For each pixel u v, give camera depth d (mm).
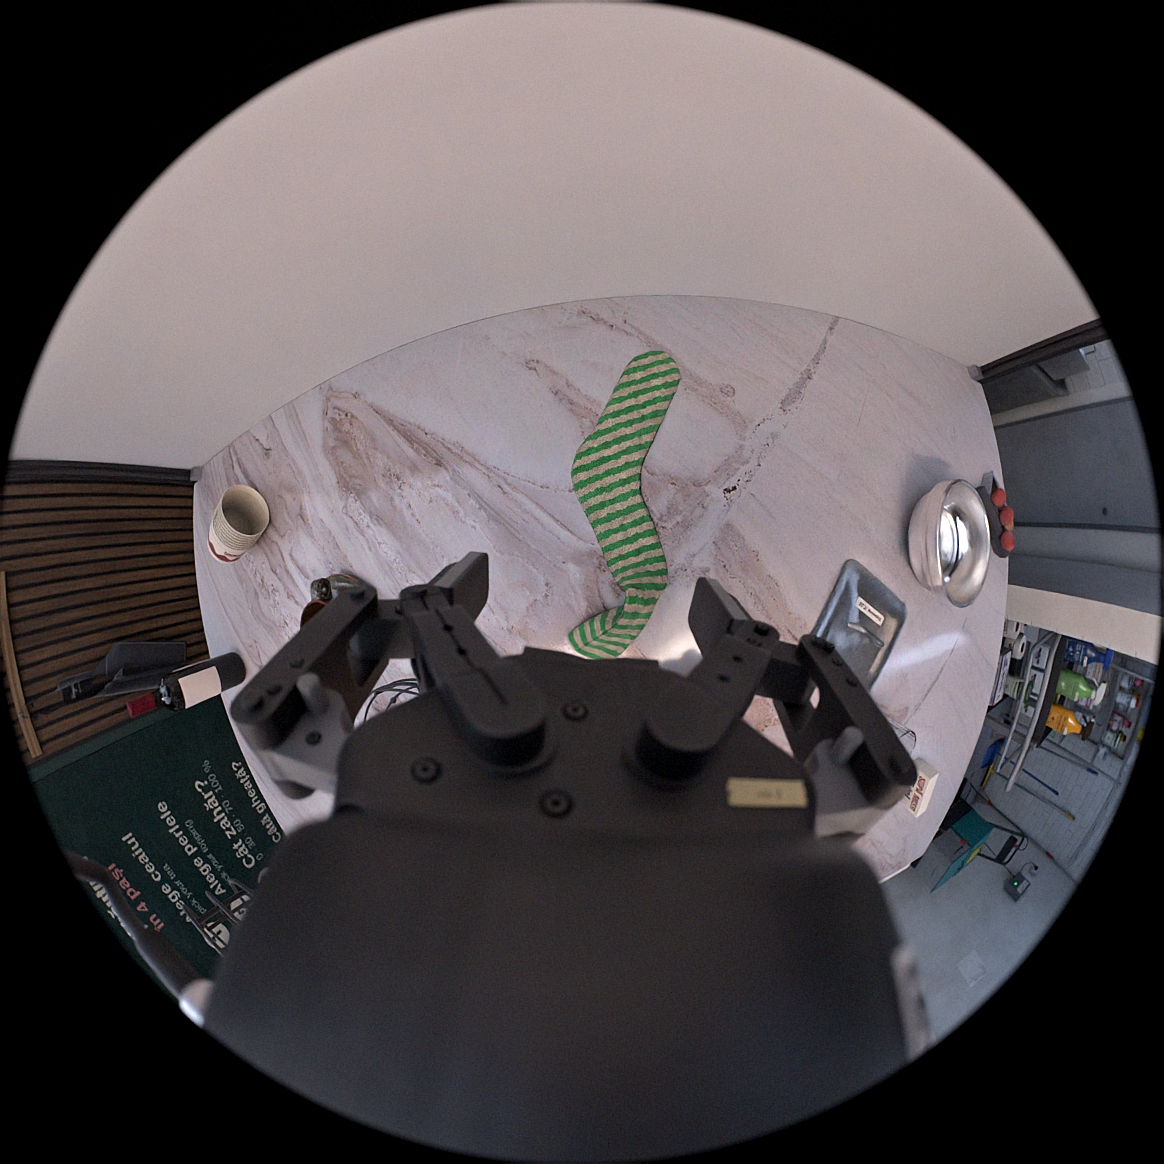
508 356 374
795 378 343
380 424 397
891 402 326
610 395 370
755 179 123
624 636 373
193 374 196
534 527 396
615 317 356
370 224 150
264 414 402
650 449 374
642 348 359
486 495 396
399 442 398
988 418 285
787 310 328
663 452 373
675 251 255
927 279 146
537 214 195
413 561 414
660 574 372
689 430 367
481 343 374
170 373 157
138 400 139
